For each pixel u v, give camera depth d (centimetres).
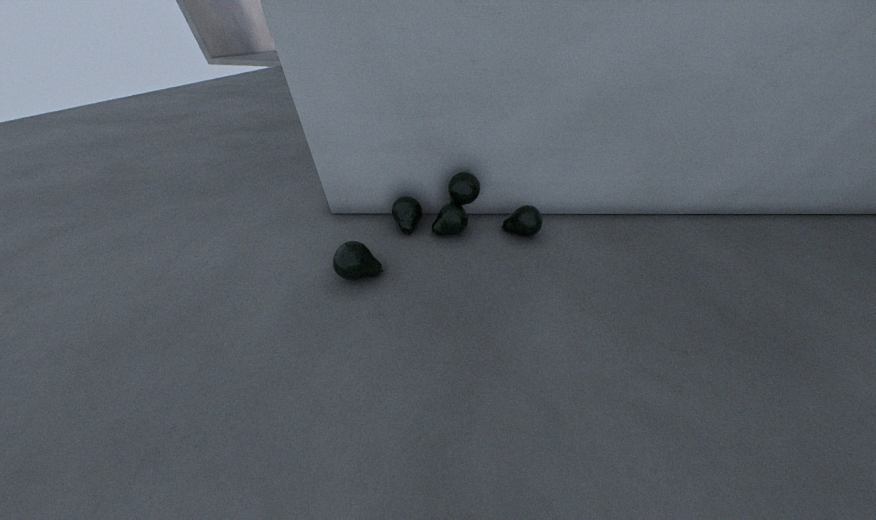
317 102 45.8
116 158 85.7
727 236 62.3
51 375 32.8
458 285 47.0
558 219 65.7
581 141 53.4
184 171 79.9
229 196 69.0
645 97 47.8
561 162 56.7
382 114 47.8
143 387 32.0
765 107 50.2
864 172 62.5
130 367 33.8
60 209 61.5
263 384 32.8
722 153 56.9
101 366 33.8
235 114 134.4
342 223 61.0
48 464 26.2
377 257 52.2
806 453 29.1
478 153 54.2
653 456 28.4
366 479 26.1
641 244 58.6
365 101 46.1
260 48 499.5
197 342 36.8
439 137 51.4
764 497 26.1
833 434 30.6
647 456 28.4
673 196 65.0
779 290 48.8
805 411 32.5
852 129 54.3
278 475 26.1
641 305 44.9
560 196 63.3
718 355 38.0
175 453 27.2
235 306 41.8
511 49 41.6
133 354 35.2
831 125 53.5
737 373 36.0
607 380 34.7
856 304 46.8
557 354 37.3
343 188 58.8
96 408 30.1
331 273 48.3
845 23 41.3
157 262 48.9
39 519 23.3
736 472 27.6
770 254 57.4
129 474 25.8
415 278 48.0
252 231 57.4
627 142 54.0
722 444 29.5
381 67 42.5
